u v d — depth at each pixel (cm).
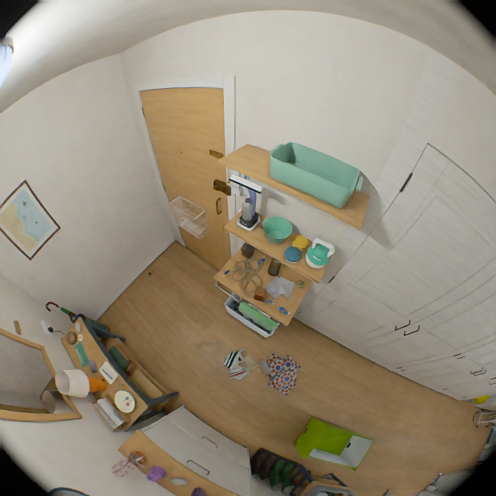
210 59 58.8
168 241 248.8
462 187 36.9
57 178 89.0
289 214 102.9
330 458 88.8
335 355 176.6
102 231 150.7
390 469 67.4
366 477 70.5
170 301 208.0
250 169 68.5
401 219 63.5
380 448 95.4
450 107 24.7
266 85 58.7
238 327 195.6
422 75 24.6
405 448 82.8
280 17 33.3
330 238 96.2
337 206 57.3
